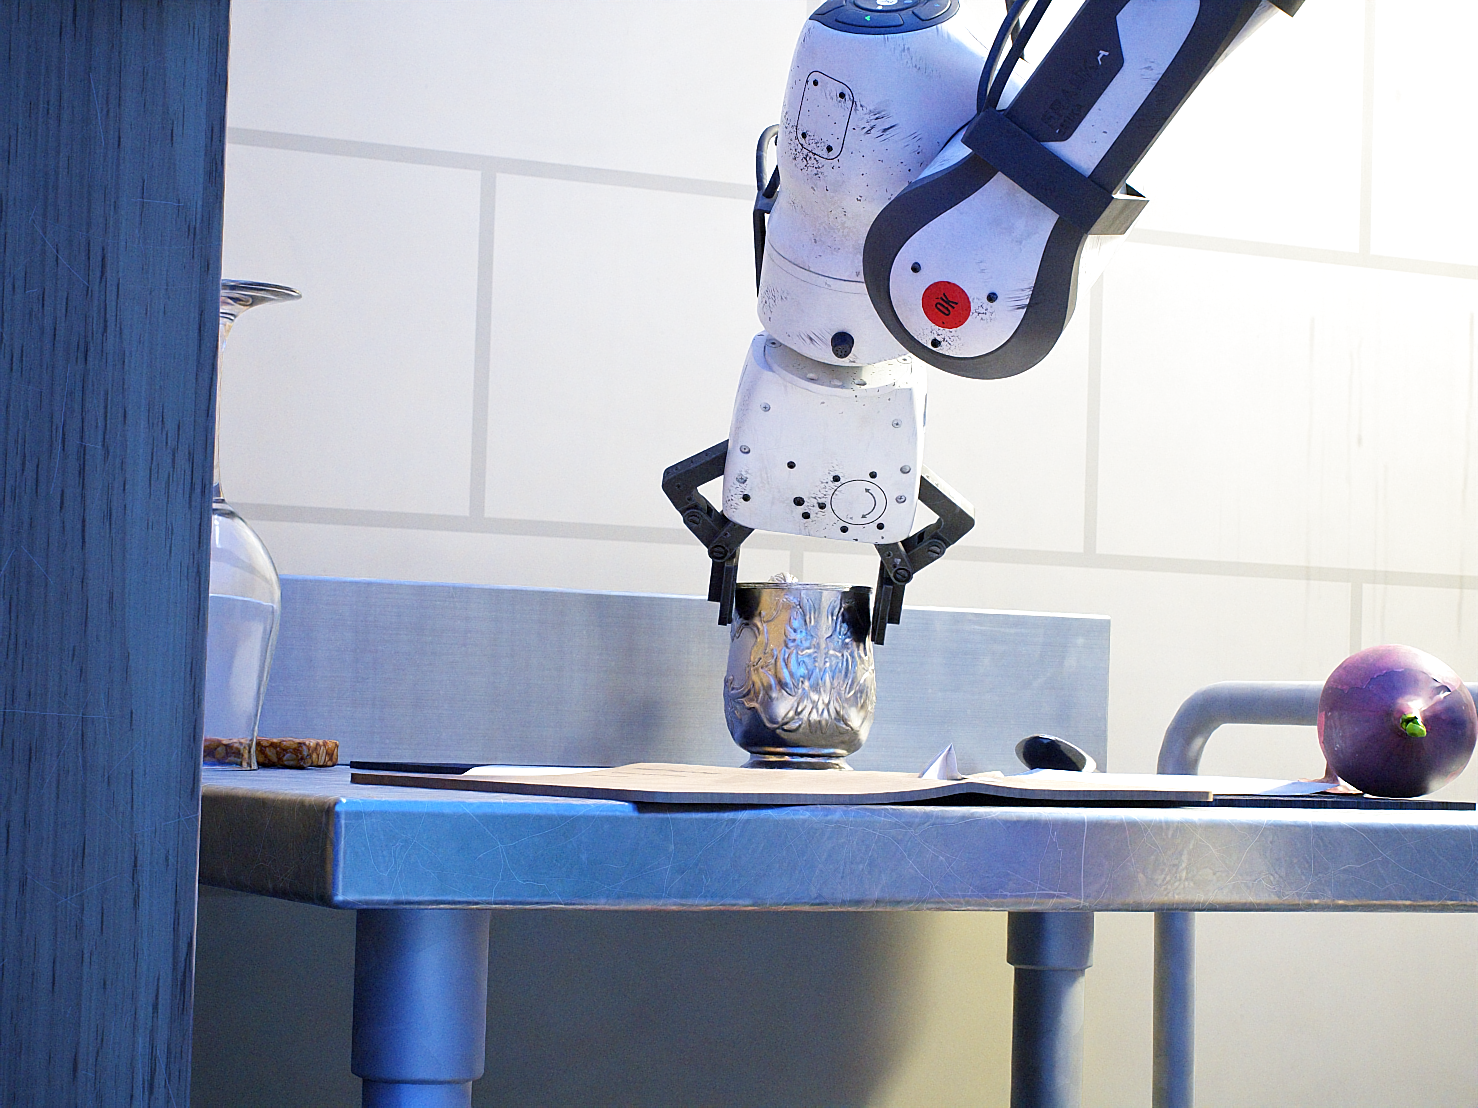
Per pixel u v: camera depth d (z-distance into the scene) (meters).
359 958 1.255
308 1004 1.844
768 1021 1.971
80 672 1.129
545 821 1.224
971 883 1.305
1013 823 1.314
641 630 1.880
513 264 1.911
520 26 1.917
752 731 1.792
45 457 1.125
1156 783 1.646
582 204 1.931
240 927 1.827
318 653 1.794
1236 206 2.137
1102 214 1.505
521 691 1.846
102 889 1.130
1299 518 2.152
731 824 1.258
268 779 1.415
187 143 1.150
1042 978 1.934
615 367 1.938
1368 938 2.168
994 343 1.538
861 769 1.941
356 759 1.802
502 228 1.908
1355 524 2.172
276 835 1.237
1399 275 2.194
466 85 1.901
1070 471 2.075
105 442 1.135
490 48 1.908
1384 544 2.182
